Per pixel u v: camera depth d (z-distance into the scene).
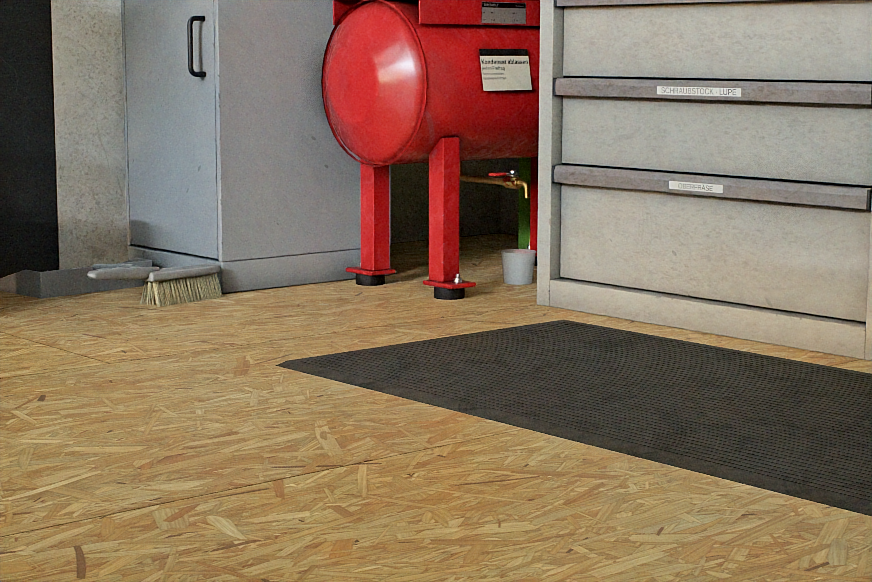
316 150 3.068
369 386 2.145
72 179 3.214
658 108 2.632
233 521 1.532
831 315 2.415
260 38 2.956
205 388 2.137
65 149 3.196
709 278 2.585
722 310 2.541
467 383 2.150
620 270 2.729
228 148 2.937
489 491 1.640
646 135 2.657
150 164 3.112
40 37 3.134
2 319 2.680
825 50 2.378
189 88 2.982
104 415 1.976
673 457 1.764
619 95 2.662
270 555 1.429
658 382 2.158
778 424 1.919
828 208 2.401
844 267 2.389
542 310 2.794
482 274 3.245
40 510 1.566
